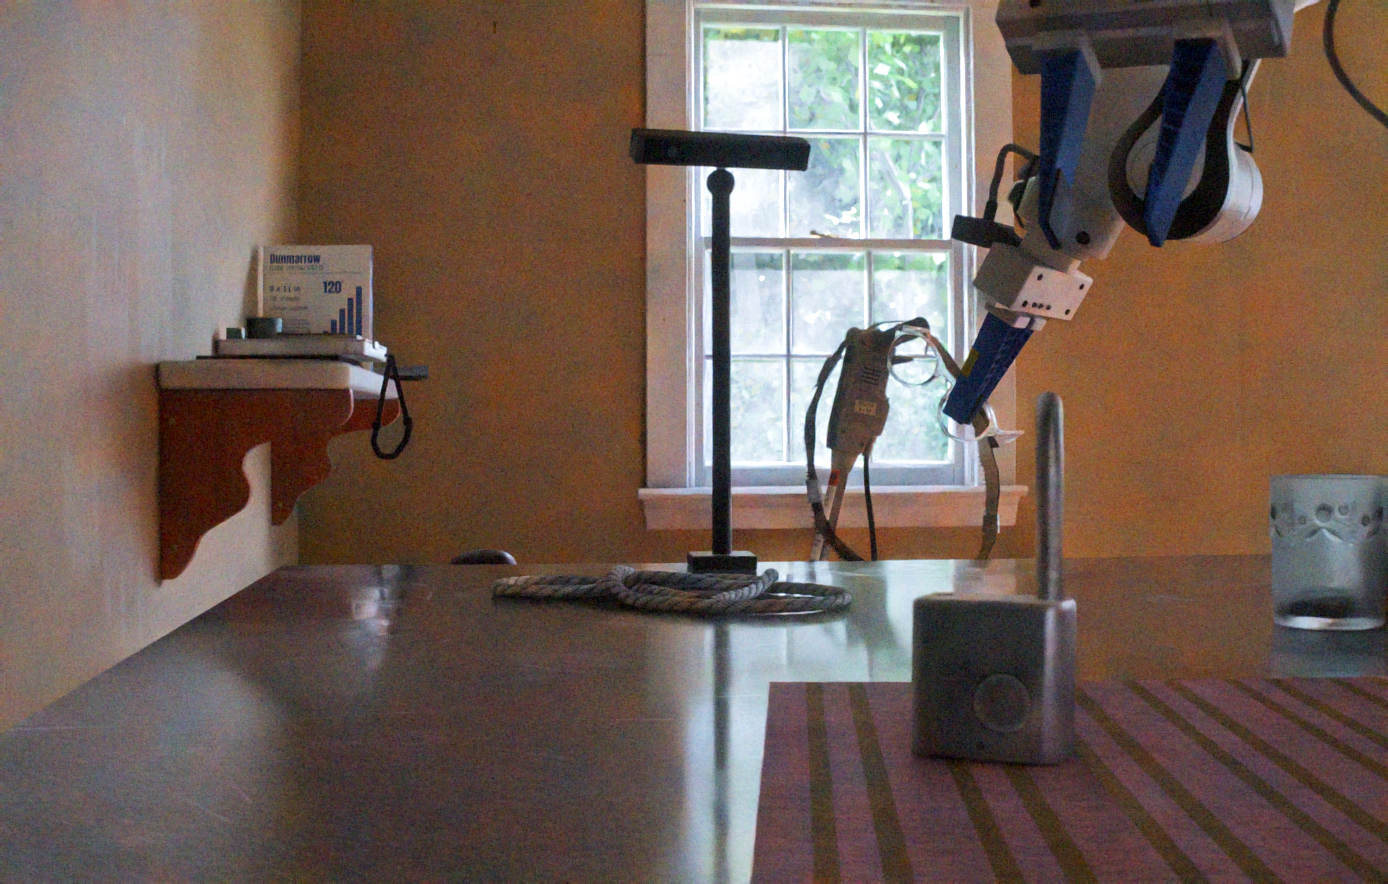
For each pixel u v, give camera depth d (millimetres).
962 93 4737
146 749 698
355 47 4542
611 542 4616
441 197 4567
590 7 4609
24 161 1825
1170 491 4783
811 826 557
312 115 4530
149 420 2543
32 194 1862
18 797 600
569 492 4604
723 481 1593
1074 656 663
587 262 4609
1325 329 4835
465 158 4574
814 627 1130
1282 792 590
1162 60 825
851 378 3101
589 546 4609
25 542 1837
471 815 590
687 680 903
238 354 2624
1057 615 646
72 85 2035
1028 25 833
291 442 3974
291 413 2639
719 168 1597
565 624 1150
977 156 4702
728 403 1595
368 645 1038
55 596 1966
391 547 4553
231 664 950
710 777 656
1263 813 559
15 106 1782
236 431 2630
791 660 976
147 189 2514
